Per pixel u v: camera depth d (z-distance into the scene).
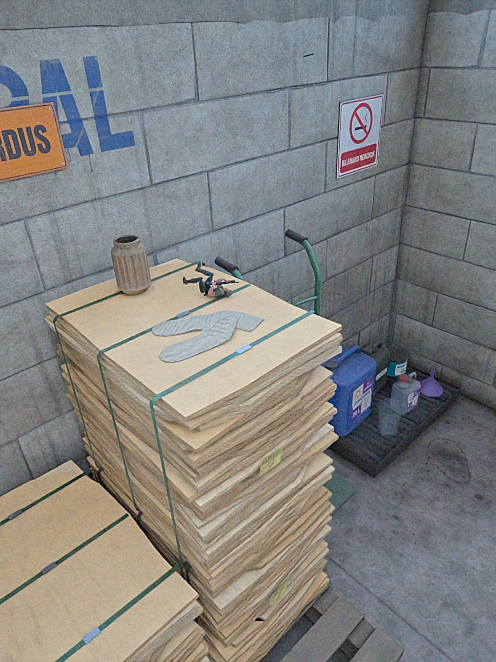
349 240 2.342
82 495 1.442
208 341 1.124
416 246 2.616
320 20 1.731
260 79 1.645
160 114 1.443
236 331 1.163
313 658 1.541
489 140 2.147
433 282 2.626
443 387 2.790
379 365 2.599
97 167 1.371
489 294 2.422
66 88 1.238
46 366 1.486
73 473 1.516
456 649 1.664
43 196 1.299
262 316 1.218
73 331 1.219
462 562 1.928
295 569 1.473
